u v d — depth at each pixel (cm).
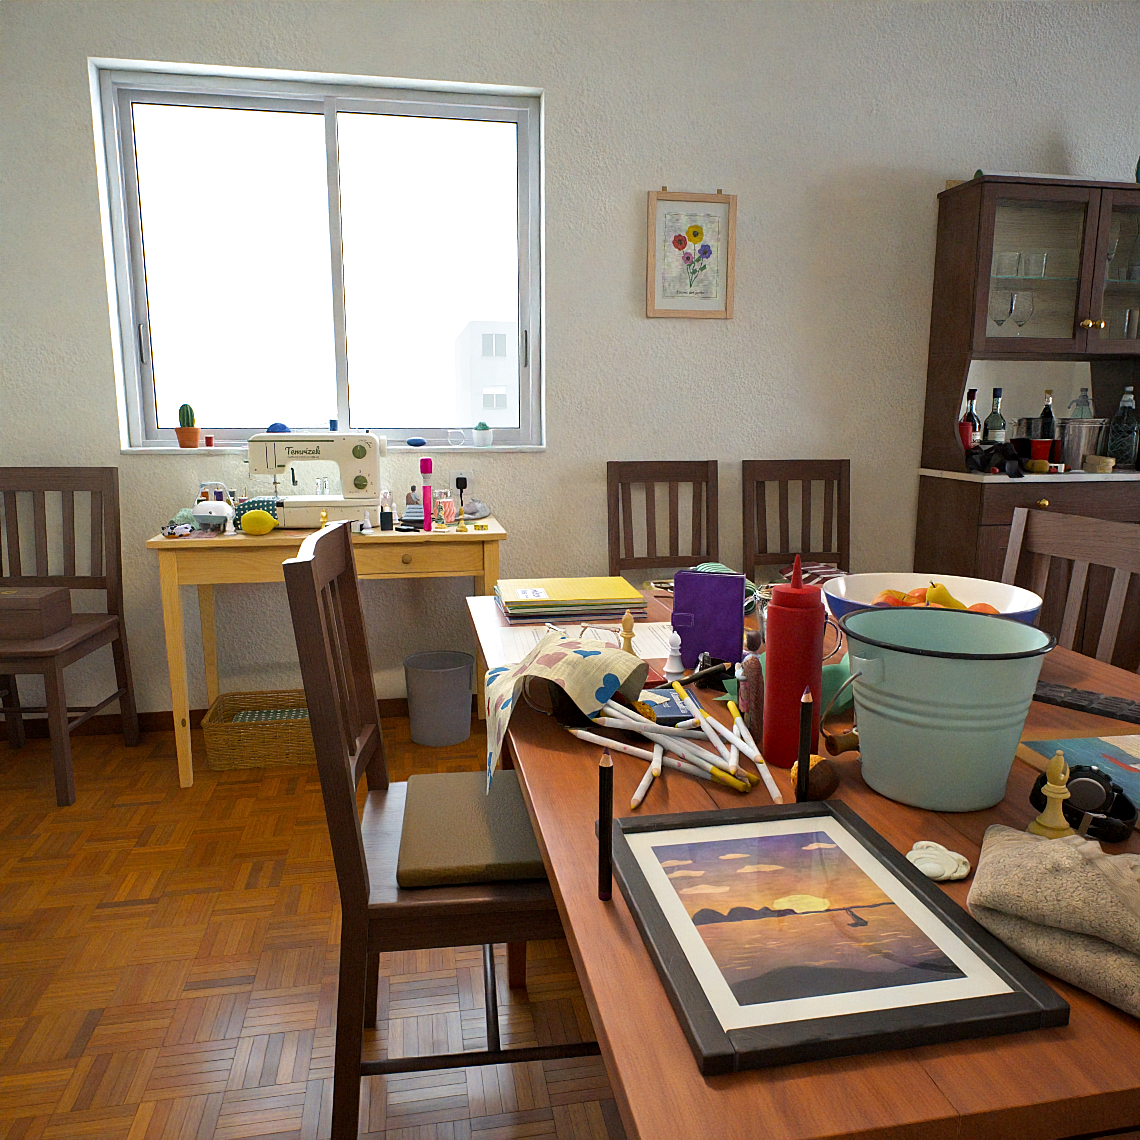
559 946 186.3
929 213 329.3
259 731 274.4
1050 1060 48.6
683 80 304.9
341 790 115.0
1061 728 99.2
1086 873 55.6
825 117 316.1
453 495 314.9
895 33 315.5
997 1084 46.9
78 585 283.7
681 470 322.6
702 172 311.4
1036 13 323.7
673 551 324.5
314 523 270.3
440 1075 150.2
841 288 328.0
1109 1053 49.2
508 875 123.6
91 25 270.1
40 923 194.1
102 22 270.5
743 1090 46.4
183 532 251.9
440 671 289.1
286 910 199.4
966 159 328.3
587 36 296.7
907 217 328.0
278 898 204.2
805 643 85.4
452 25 288.6
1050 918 55.3
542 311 314.9
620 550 329.7
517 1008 167.0
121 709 291.6
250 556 255.3
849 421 337.6
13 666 245.1
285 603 310.6
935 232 331.0
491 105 304.3
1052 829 72.3
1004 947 56.5
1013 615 113.0
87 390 287.3
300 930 191.8
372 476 273.7
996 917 58.0
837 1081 47.1
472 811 139.7
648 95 303.6
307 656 111.4
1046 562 164.8
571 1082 148.7
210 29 276.1
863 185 322.9
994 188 302.6
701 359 322.9
